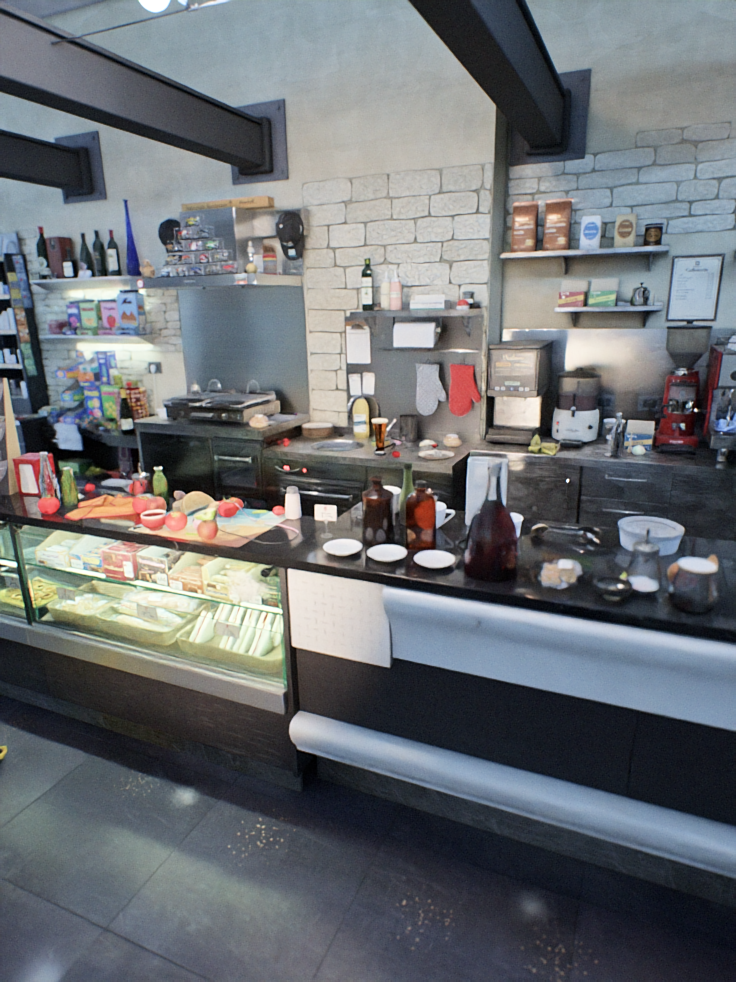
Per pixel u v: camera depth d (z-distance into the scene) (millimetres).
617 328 3445
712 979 1589
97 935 1733
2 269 4616
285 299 3870
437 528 2103
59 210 4389
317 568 1841
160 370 4407
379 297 3620
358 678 1972
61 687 2585
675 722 1599
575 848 1934
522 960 1645
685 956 1646
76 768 2369
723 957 1642
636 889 1836
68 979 1621
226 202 3633
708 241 3169
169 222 3962
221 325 4107
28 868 1947
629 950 1665
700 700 1545
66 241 4344
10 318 4690
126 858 1975
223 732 2264
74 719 2653
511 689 1763
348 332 3735
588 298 3462
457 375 3482
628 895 1818
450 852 1973
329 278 3711
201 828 2083
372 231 3533
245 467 3999
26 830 2090
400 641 1855
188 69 3720
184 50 3698
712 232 3152
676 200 3176
